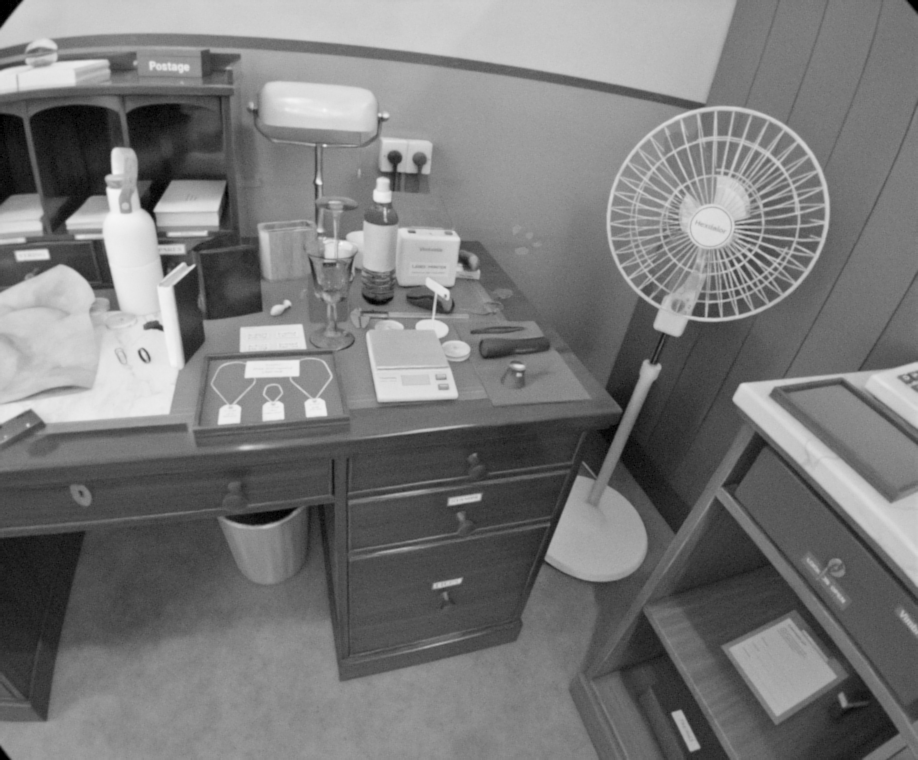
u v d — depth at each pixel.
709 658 0.812
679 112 1.333
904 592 0.461
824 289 1.067
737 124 1.242
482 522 0.898
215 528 1.370
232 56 0.902
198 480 0.647
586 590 1.385
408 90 1.110
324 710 1.040
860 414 0.603
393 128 1.151
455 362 0.832
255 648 1.124
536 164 1.309
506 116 1.211
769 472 0.627
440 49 1.077
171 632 1.115
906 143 0.849
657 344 1.238
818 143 1.035
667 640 0.834
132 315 0.791
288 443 0.629
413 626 1.054
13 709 0.828
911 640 0.447
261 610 1.202
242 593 1.230
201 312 0.750
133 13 0.854
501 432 0.733
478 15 1.055
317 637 1.172
